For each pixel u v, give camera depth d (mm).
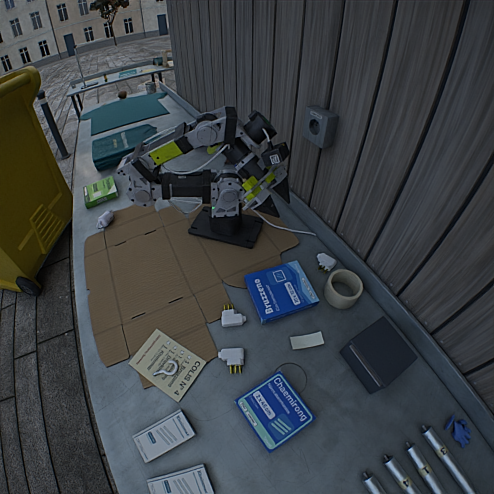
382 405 451
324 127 536
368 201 550
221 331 573
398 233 502
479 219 325
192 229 769
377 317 589
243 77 805
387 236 535
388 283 579
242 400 443
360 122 479
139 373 498
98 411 438
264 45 629
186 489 345
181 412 441
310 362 523
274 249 731
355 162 541
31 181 1326
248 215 810
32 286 1367
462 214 352
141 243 746
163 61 2792
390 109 402
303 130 606
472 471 322
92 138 1311
